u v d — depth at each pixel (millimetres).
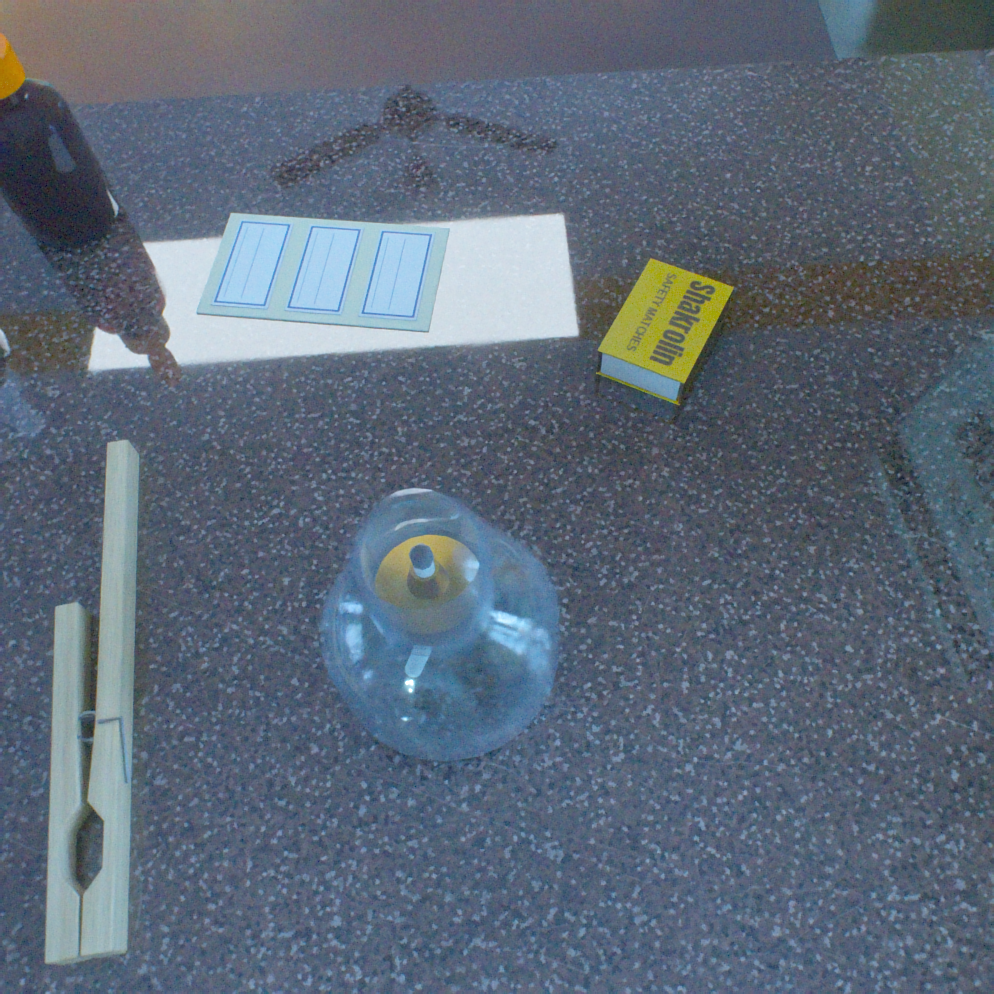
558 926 289
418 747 316
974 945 283
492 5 671
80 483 368
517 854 299
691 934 287
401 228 424
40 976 286
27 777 315
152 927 292
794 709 318
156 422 380
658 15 661
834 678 323
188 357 395
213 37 664
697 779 308
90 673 330
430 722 320
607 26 657
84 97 638
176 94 637
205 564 350
